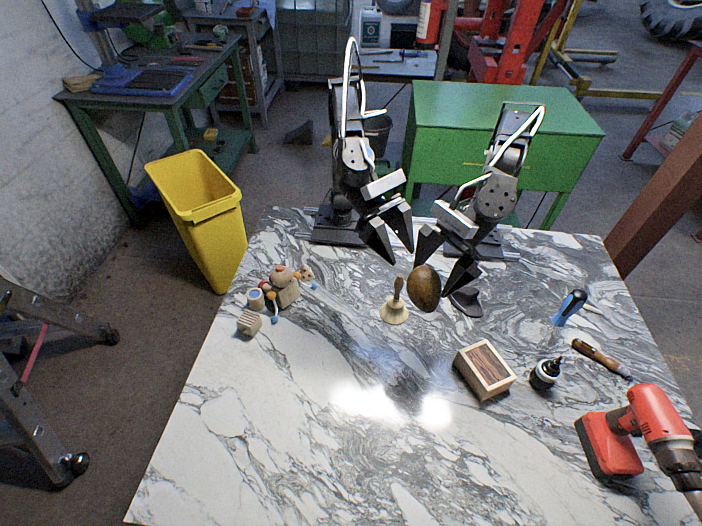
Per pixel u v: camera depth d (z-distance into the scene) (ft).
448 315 3.269
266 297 3.374
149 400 5.303
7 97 5.072
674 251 7.665
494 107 5.346
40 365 5.651
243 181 9.158
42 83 5.583
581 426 2.538
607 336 3.146
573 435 2.575
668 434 1.913
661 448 1.929
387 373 2.875
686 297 6.810
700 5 16.062
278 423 2.597
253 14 9.143
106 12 5.144
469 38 13.189
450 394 2.766
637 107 12.634
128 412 5.180
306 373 2.863
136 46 7.492
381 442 2.521
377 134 8.262
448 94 5.645
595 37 18.375
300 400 2.714
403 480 2.363
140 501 2.260
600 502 2.298
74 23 6.076
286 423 2.598
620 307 3.365
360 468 2.407
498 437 2.557
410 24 16.648
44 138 5.689
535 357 2.994
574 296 2.500
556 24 11.745
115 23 5.344
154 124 8.489
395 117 11.780
